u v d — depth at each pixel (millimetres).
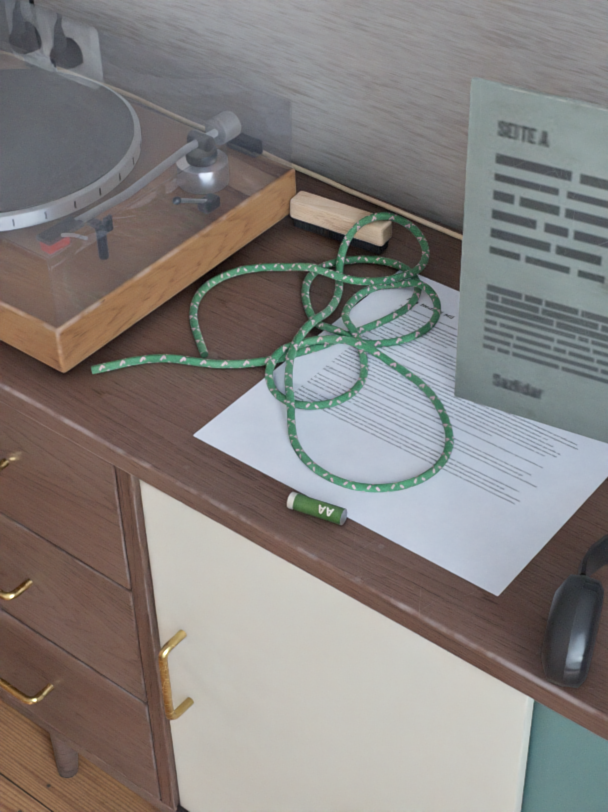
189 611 1407
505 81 1453
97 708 1633
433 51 1489
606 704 1087
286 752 1433
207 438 1316
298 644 1315
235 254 1531
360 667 1271
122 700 1582
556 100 1124
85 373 1389
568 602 1065
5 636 1687
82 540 1448
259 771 1489
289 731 1408
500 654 1125
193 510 1307
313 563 1209
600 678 1105
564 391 1287
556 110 1129
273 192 1521
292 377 1361
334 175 1670
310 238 1550
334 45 1568
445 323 1435
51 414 1350
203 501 1265
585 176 1151
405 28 1496
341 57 1571
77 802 1888
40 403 1358
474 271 1256
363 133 1608
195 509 1280
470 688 1186
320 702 1343
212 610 1379
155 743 1589
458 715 1216
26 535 1519
